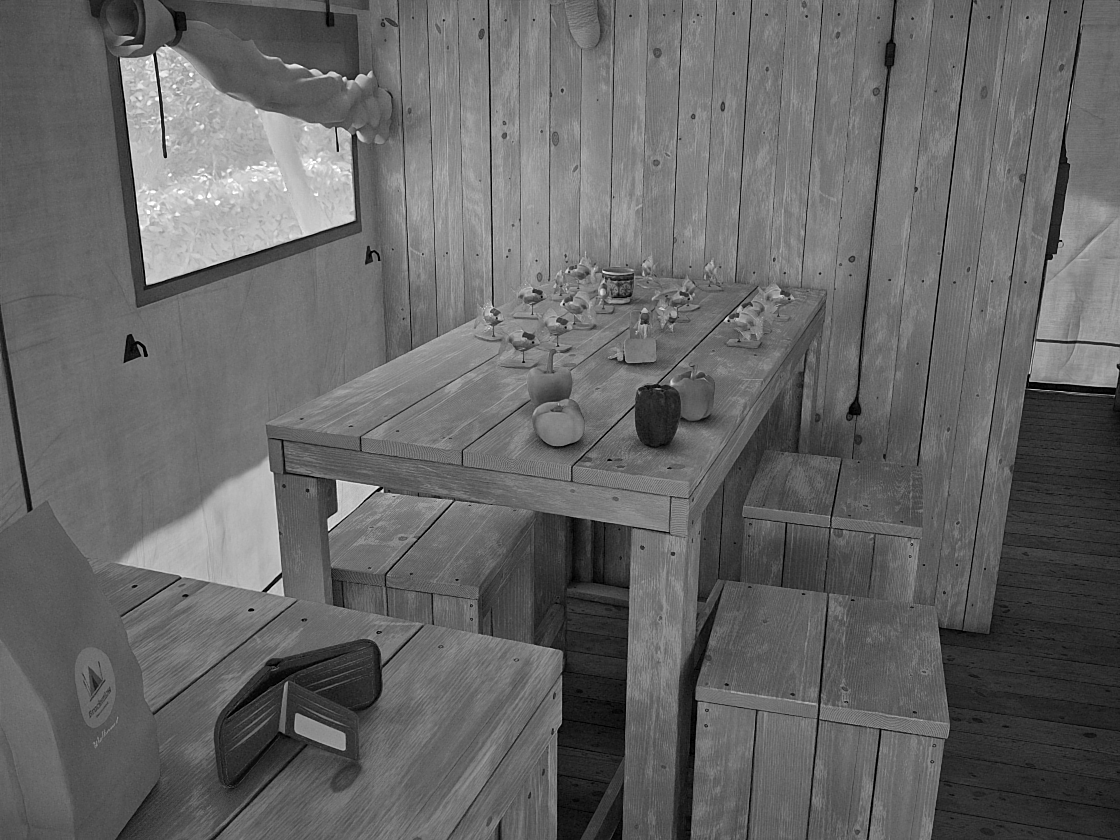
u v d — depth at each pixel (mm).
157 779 997
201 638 1252
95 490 2342
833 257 3202
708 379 1995
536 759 1185
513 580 2521
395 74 3385
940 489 3330
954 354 3195
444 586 2140
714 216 3258
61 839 870
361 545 2298
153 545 2566
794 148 3137
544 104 3291
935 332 3190
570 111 3276
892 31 2965
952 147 3025
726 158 3196
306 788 996
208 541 2786
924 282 3155
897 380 3262
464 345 2532
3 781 860
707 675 1821
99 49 2237
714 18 3087
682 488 1727
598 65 3212
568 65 3236
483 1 3244
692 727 2949
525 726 1142
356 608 2219
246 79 2598
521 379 2263
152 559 2567
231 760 988
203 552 2765
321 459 1975
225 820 954
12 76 2019
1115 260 5669
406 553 2265
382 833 939
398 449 1900
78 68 2183
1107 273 5699
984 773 2765
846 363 3288
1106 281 5712
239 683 1162
